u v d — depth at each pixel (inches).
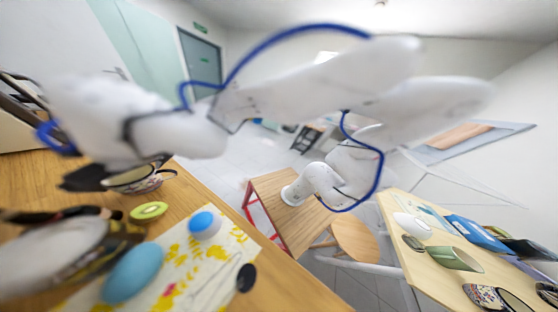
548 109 31.30
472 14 40.15
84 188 5.98
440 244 19.07
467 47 51.45
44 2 28.08
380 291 28.67
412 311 26.35
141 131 4.00
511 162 30.07
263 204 17.58
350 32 4.17
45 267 4.43
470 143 40.16
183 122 4.82
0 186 8.91
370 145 8.51
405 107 5.74
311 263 30.38
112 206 9.44
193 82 5.59
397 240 17.90
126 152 5.03
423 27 50.46
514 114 36.63
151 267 6.21
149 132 4.09
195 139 4.74
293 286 7.85
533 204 23.63
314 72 4.05
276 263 8.69
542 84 36.15
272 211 16.71
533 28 39.50
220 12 81.59
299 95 4.23
